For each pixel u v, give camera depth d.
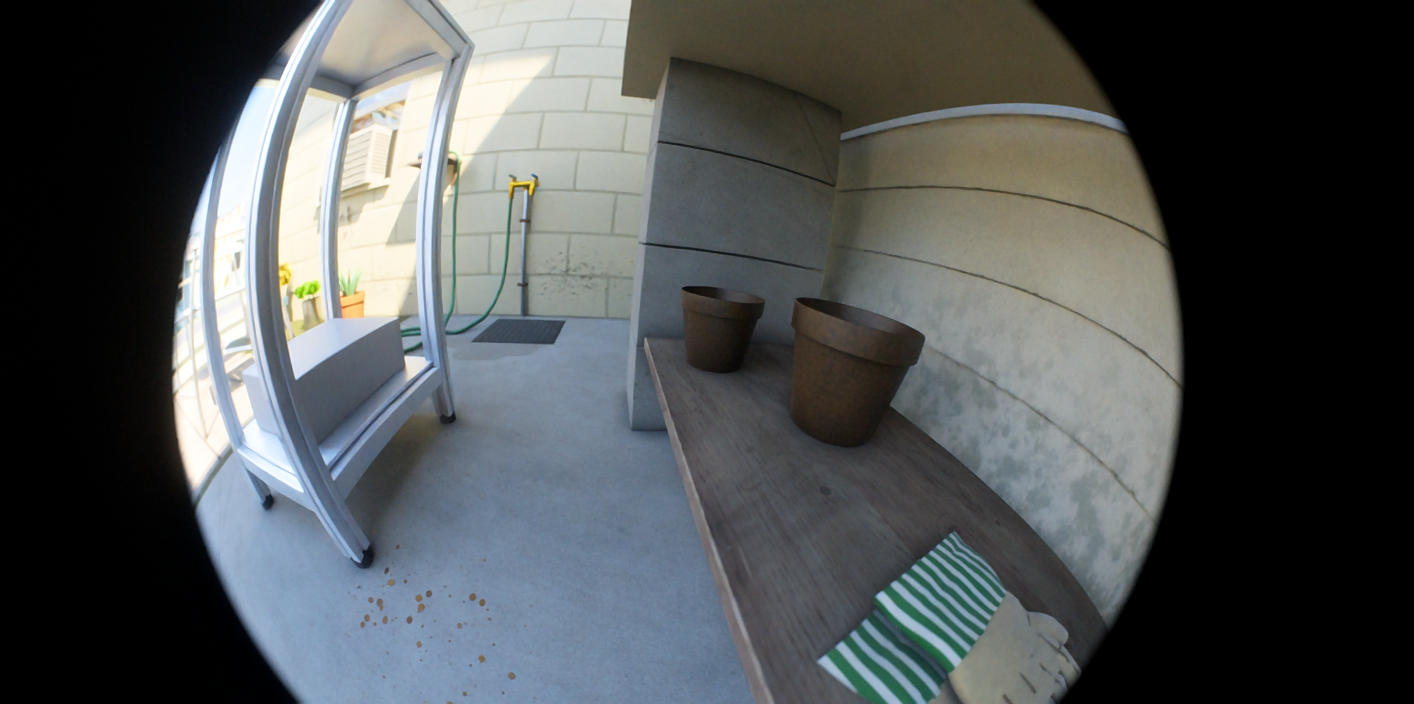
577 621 0.282
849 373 0.280
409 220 1.107
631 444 0.638
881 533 0.199
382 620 0.172
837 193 0.706
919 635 0.096
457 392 0.709
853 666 0.099
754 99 0.465
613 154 1.240
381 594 0.204
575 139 1.175
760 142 0.503
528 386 0.802
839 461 0.293
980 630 0.078
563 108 1.097
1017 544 0.147
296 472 0.150
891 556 0.176
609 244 1.402
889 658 0.096
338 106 0.597
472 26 0.723
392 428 0.360
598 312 1.515
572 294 1.456
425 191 0.403
